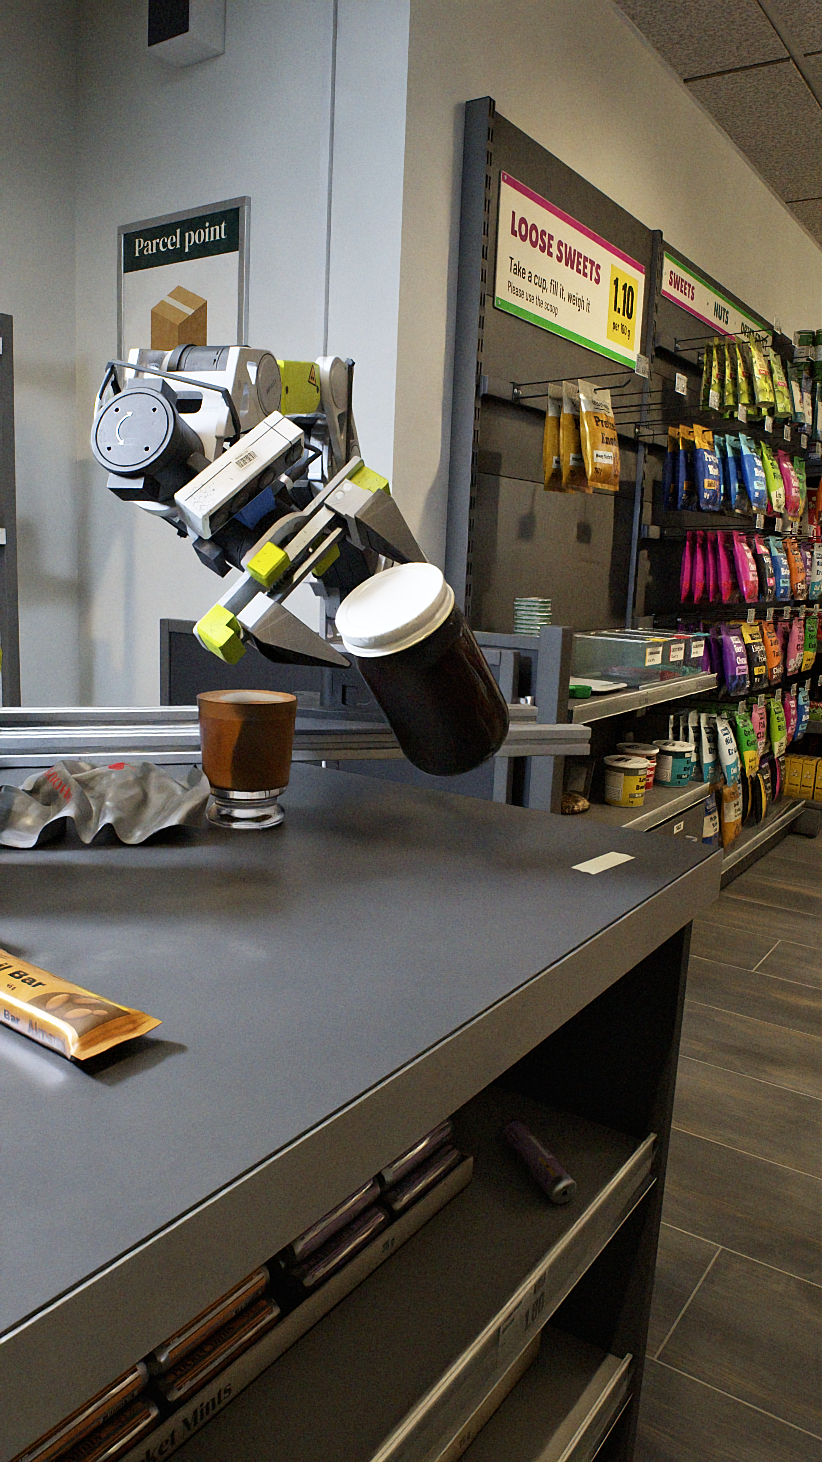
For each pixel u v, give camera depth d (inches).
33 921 21.72
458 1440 28.37
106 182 99.28
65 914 22.22
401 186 79.87
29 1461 17.37
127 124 96.62
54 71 97.98
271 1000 18.47
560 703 76.64
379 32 79.17
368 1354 22.24
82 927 21.52
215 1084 15.48
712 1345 56.61
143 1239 11.91
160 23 86.77
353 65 80.97
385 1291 24.24
